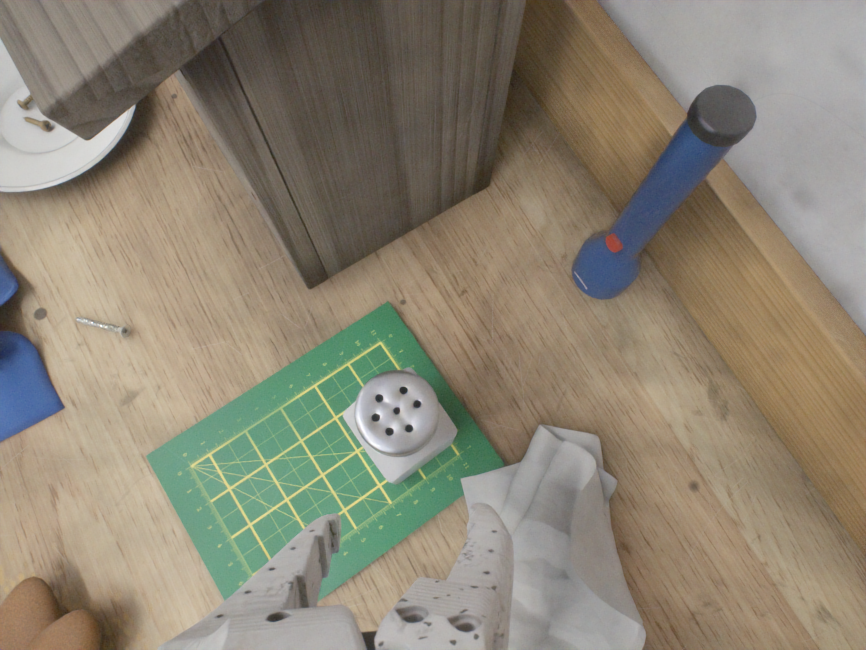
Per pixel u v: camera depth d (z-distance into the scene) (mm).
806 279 282
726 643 315
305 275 349
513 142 407
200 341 359
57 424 342
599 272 346
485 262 379
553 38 360
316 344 360
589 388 356
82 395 347
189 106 410
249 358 356
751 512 336
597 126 363
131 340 358
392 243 382
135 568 320
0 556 320
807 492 340
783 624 319
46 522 326
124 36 143
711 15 281
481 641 92
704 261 331
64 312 363
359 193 304
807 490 340
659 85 314
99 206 385
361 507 329
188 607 315
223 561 319
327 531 163
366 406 250
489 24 247
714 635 316
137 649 308
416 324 365
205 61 181
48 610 293
